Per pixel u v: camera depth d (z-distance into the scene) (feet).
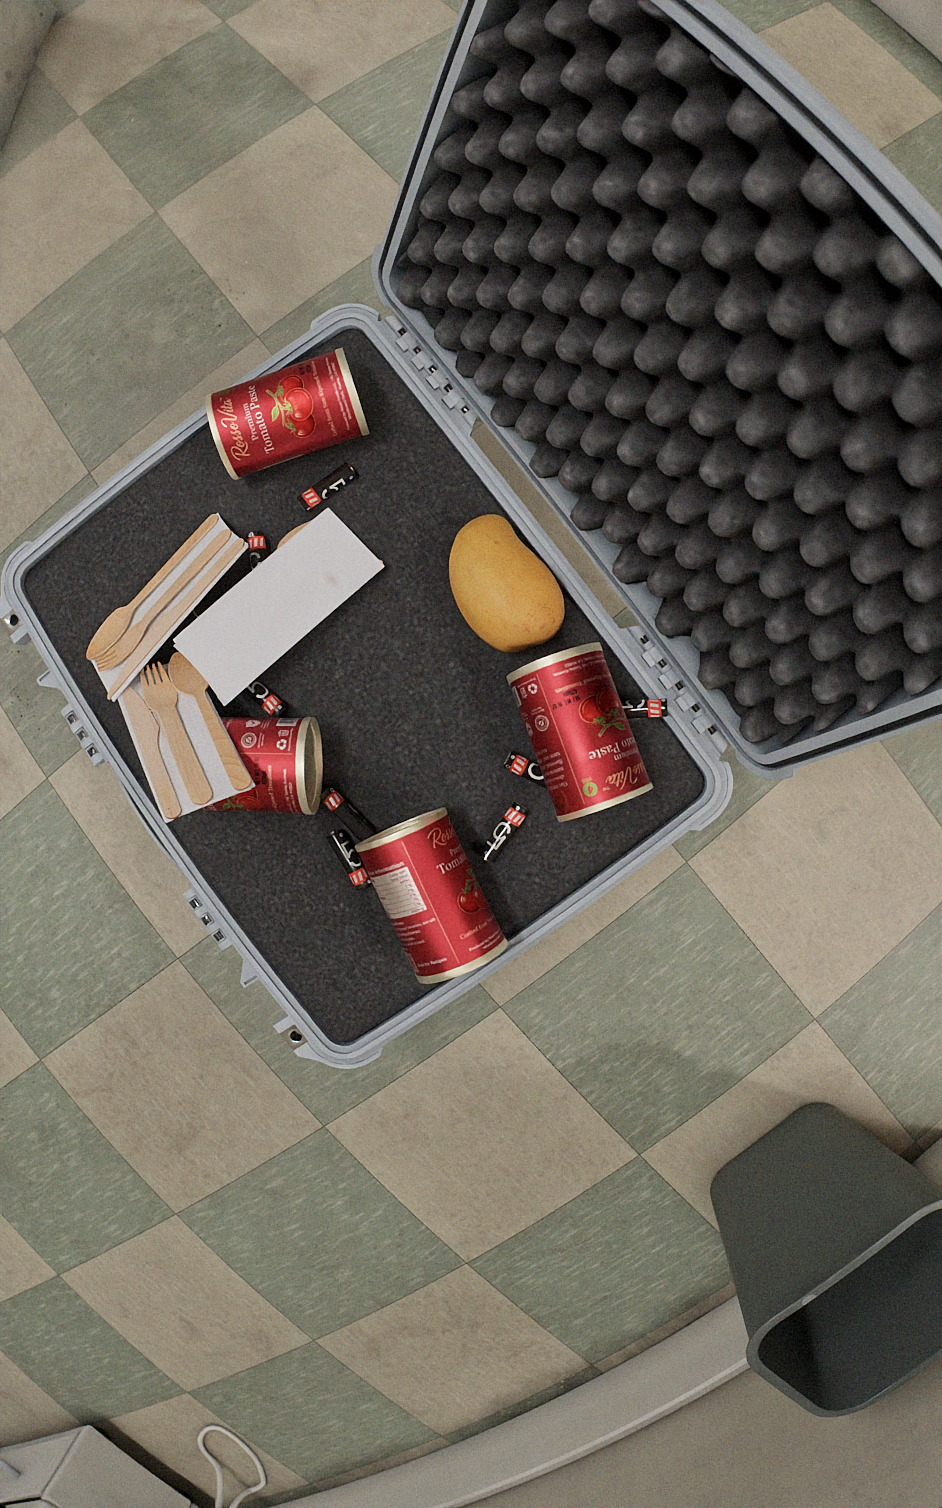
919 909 2.683
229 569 2.303
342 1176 2.577
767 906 2.689
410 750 2.251
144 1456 2.356
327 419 2.149
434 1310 2.505
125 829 2.715
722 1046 2.634
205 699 2.102
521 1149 2.592
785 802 2.728
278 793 2.020
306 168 2.988
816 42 3.085
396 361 2.347
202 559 2.216
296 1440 2.400
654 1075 2.624
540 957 2.673
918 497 1.394
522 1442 2.240
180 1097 2.606
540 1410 2.397
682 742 2.231
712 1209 2.557
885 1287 1.955
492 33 1.482
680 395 1.738
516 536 2.202
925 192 2.995
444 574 2.302
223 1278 2.512
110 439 2.866
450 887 1.997
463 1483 2.114
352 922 2.199
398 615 2.290
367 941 2.193
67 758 2.740
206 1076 2.617
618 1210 2.561
